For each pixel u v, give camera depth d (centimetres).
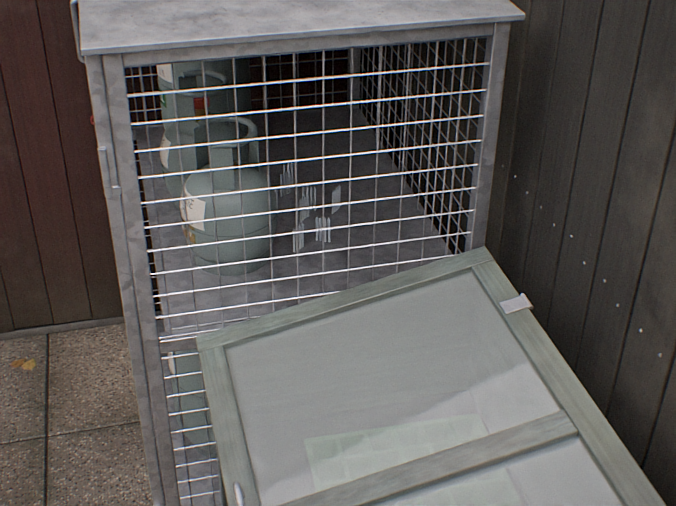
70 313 288.1
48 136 254.3
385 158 235.6
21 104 247.4
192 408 227.5
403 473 128.0
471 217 176.5
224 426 142.1
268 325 159.5
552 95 165.0
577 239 162.9
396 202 216.2
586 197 157.6
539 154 173.6
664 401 141.5
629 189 143.6
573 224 163.6
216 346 157.8
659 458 145.1
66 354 282.6
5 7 232.6
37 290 280.6
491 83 159.9
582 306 164.3
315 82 255.2
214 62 216.3
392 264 178.1
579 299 165.1
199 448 239.7
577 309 166.4
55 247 274.0
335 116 255.4
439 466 127.8
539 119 171.7
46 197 264.3
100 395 267.4
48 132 253.7
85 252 277.5
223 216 180.8
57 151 257.4
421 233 204.9
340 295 162.3
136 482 239.8
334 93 269.0
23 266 274.9
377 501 125.9
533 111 173.7
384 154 237.3
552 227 172.0
